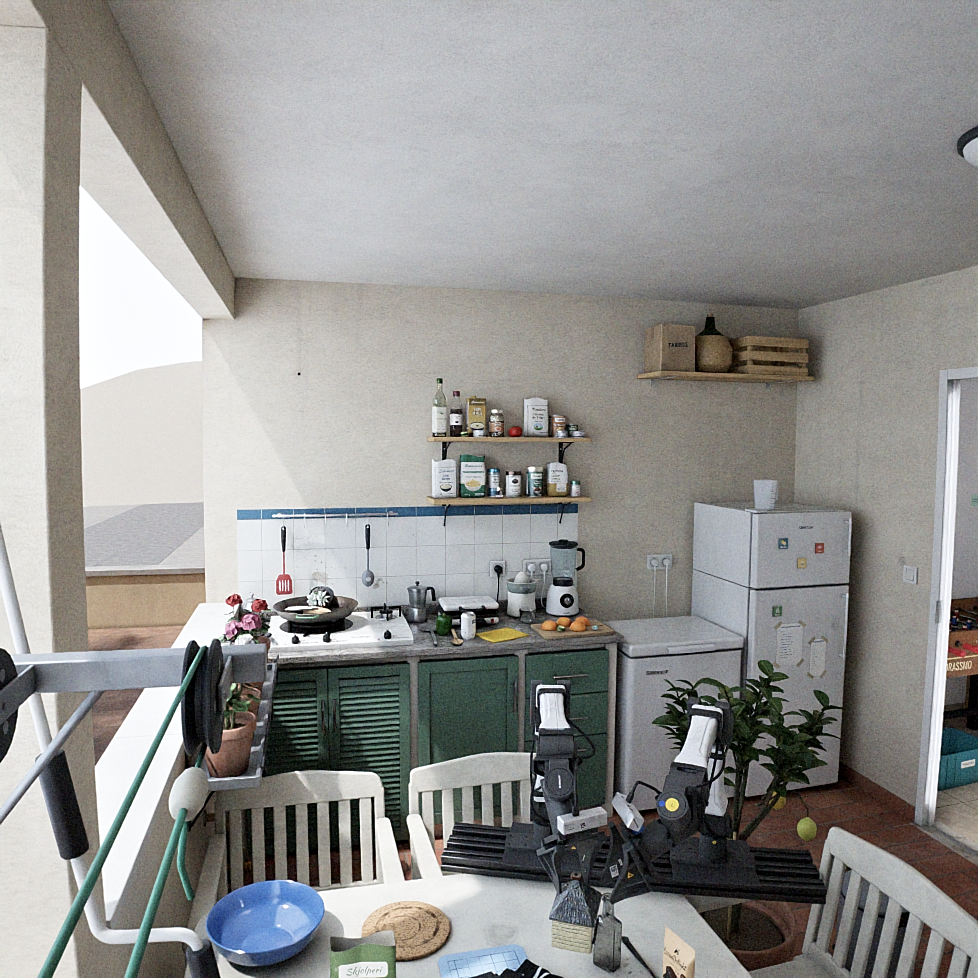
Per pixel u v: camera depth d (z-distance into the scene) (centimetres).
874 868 171.4
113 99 125.0
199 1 119.5
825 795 359.7
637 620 379.7
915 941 157.3
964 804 345.6
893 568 346.8
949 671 357.9
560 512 385.6
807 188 211.6
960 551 454.7
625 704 338.4
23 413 94.0
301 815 212.2
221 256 288.4
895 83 145.3
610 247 284.6
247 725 194.6
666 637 347.1
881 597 354.4
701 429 404.0
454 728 318.9
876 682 357.1
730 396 407.2
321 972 139.6
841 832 183.4
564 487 372.8
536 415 367.1
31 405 94.2
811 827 204.1
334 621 336.3
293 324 348.2
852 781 371.4
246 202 229.4
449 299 365.7
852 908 175.9
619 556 396.4
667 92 153.6
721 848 169.1
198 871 209.1
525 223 253.4
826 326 391.9
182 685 43.7
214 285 267.7
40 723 63.1
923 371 327.7
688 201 226.7
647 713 337.5
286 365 348.5
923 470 328.6
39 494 95.1
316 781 213.8
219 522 345.2
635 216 243.6
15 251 92.5
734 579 362.4
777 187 211.6
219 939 143.7
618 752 346.2
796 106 158.2
